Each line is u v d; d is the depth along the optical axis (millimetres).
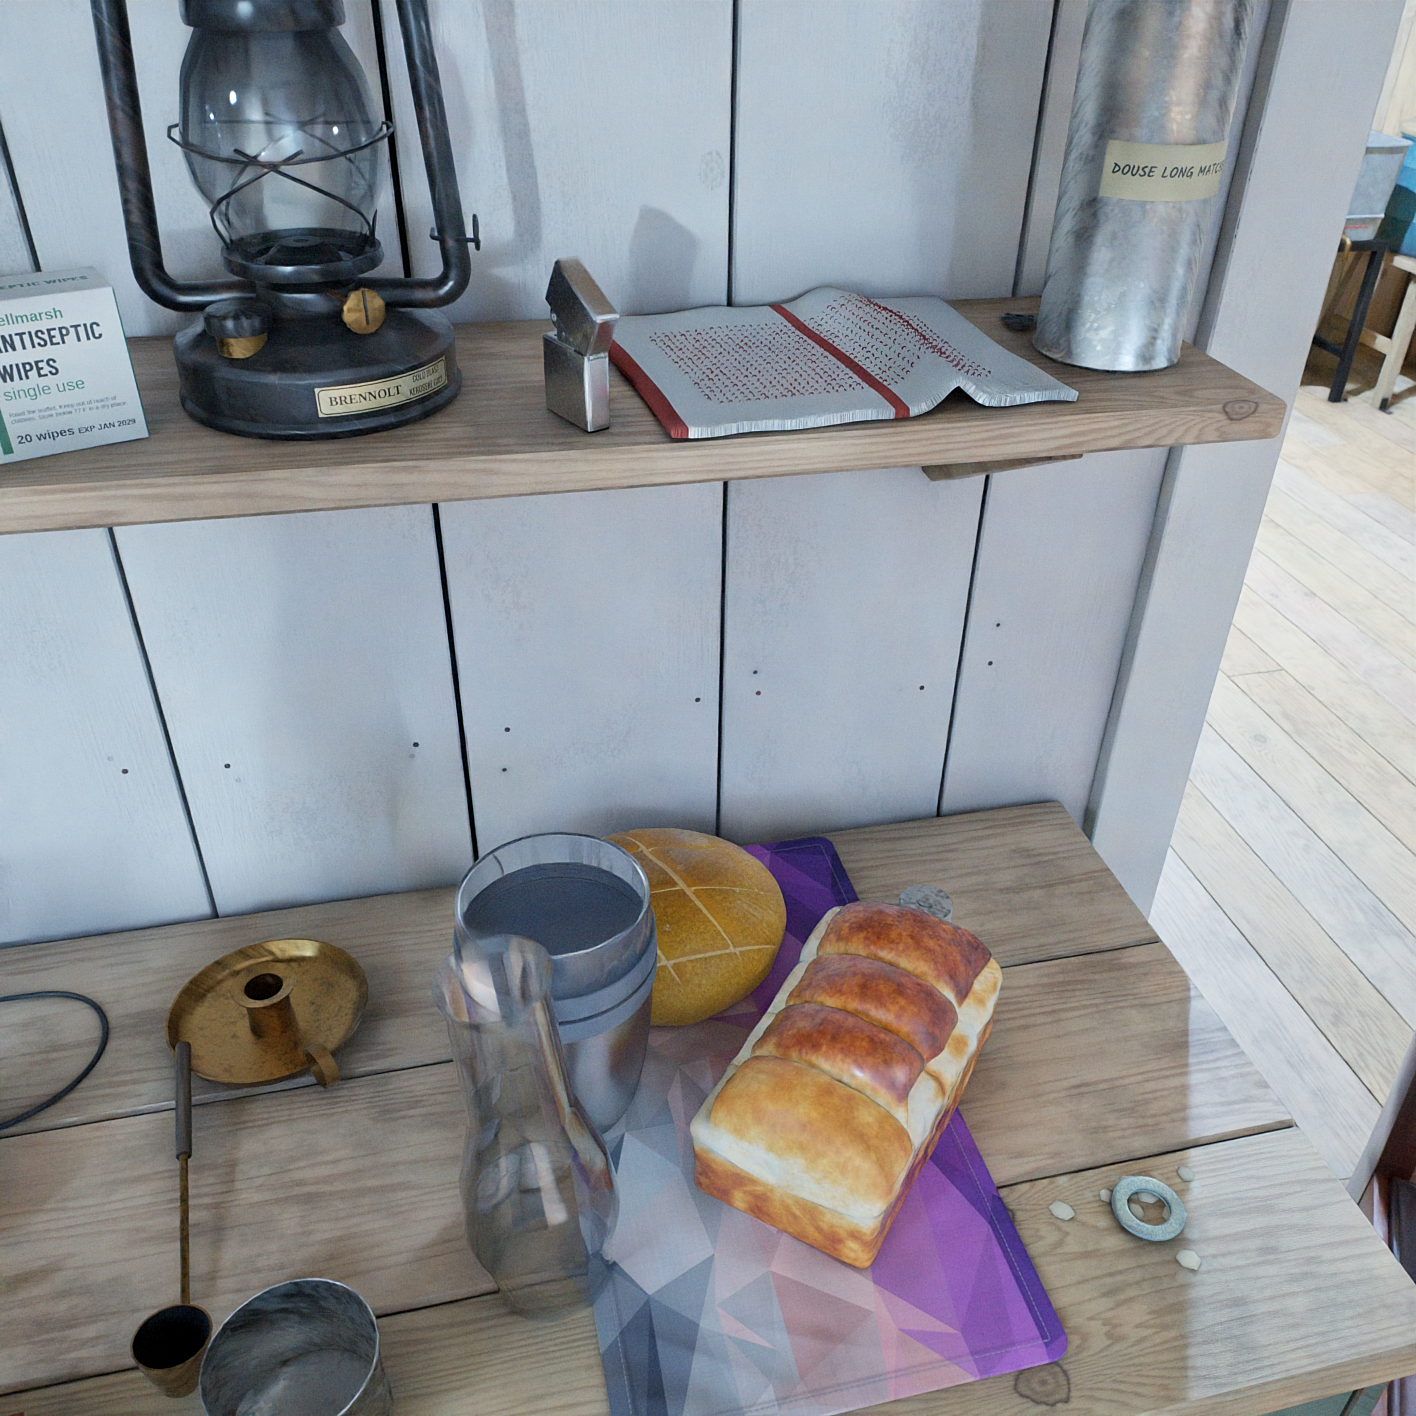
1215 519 886
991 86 705
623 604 829
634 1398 612
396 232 673
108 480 520
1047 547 885
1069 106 721
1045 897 918
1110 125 604
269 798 846
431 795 876
